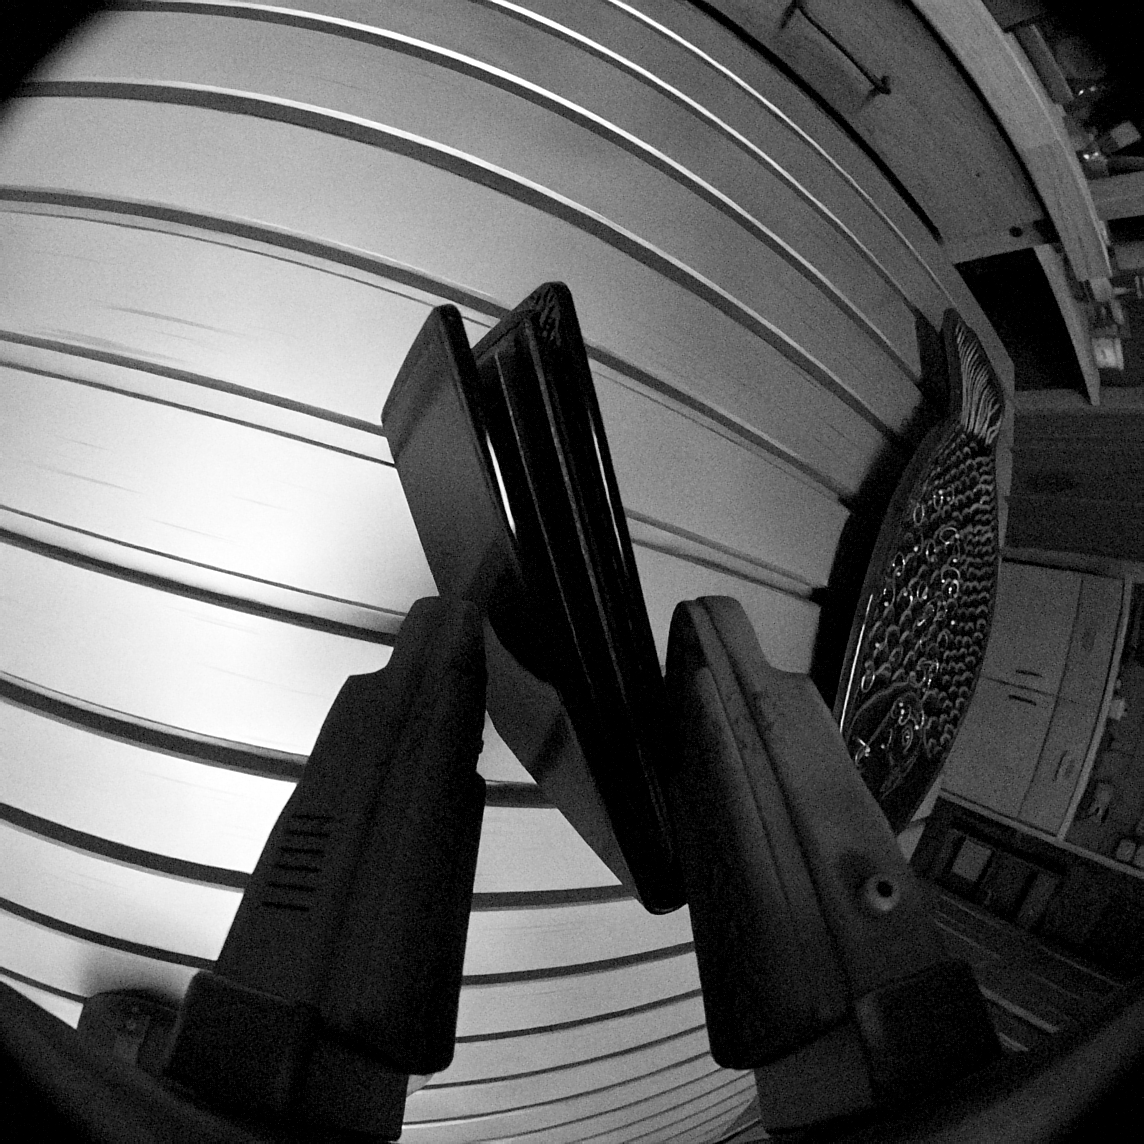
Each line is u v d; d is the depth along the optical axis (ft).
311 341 0.403
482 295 0.469
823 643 0.767
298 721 0.442
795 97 0.630
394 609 0.474
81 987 0.305
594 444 0.214
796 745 0.174
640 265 0.539
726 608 0.264
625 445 0.561
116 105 0.228
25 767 0.297
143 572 0.388
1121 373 1.870
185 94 0.276
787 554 0.699
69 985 0.295
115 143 0.247
